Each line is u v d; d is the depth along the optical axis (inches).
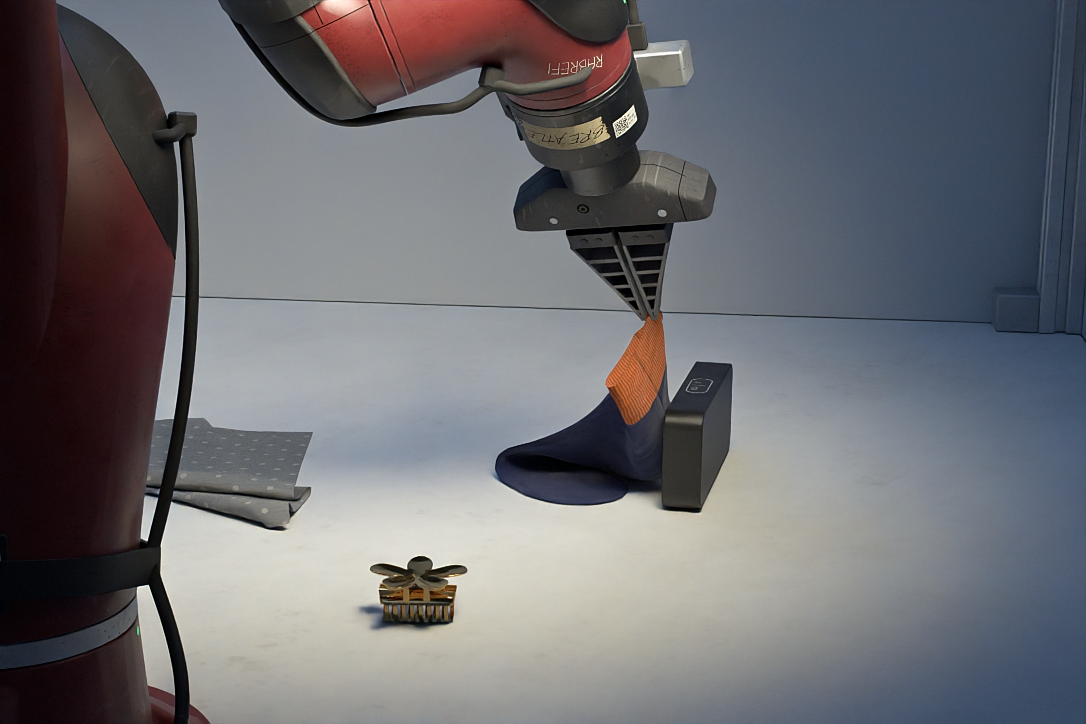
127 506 40.21
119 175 40.01
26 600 38.87
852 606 51.78
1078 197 78.43
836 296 81.71
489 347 76.62
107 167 39.88
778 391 71.23
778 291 81.86
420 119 81.47
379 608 51.23
